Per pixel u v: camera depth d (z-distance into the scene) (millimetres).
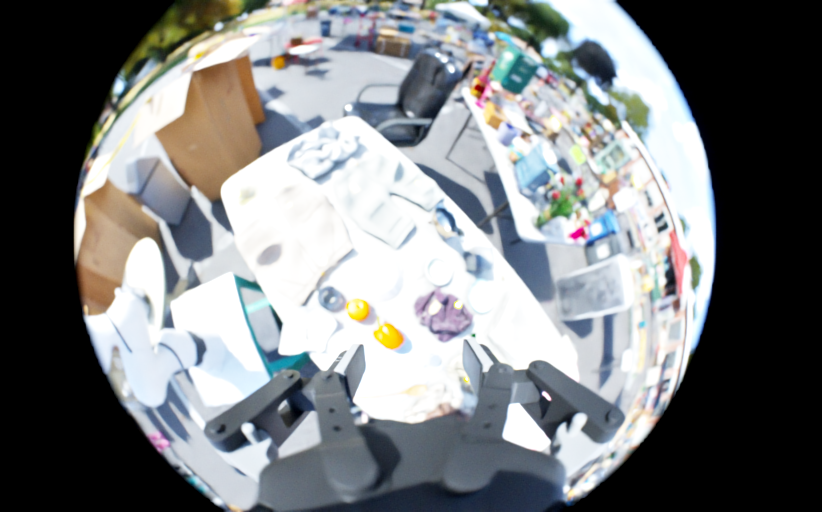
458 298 565
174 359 169
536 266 1657
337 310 526
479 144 2223
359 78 2424
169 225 1020
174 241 997
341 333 502
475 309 587
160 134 438
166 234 981
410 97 1157
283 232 579
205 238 1113
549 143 3119
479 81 1156
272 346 747
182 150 662
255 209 585
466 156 2042
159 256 475
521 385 55
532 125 1197
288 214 571
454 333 528
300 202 600
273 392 51
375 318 539
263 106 1827
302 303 506
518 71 3111
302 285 515
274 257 528
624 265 871
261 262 502
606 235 1643
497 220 1757
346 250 574
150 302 369
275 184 637
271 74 2243
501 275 677
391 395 439
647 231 1000
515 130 992
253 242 520
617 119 25638
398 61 3104
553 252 1799
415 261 633
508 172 948
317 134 715
